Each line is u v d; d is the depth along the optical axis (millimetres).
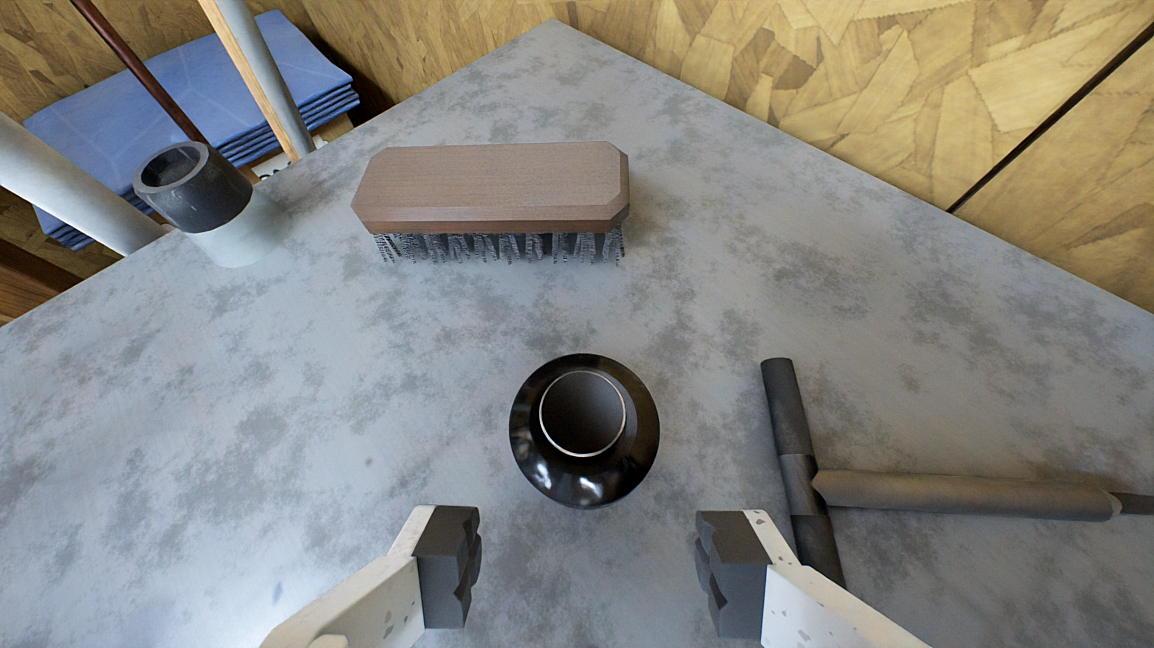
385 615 75
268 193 234
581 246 181
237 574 140
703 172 213
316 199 228
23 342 197
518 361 169
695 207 202
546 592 130
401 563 79
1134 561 121
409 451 155
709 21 222
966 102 164
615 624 124
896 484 126
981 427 142
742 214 197
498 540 138
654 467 145
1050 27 136
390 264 201
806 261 181
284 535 144
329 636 64
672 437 149
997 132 162
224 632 132
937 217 186
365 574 76
